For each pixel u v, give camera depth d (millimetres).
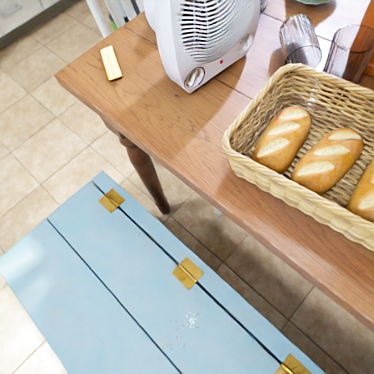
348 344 1022
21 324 1181
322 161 434
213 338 669
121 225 824
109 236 813
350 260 419
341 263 418
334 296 410
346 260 419
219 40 573
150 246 785
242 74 610
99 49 701
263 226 456
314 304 1090
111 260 781
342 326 1048
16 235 1366
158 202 1204
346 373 988
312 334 1047
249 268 1175
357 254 421
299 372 621
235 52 595
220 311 693
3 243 1355
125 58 675
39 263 801
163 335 684
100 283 756
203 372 642
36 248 822
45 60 1931
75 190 1442
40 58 1947
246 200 479
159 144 552
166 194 1372
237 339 663
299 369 623
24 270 797
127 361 668
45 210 1409
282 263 1170
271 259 1181
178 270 746
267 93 488
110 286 750
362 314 387
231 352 653
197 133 554
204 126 560
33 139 1626
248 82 597
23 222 1393
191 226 1284
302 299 1103
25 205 1435
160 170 1437
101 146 1549
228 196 486
